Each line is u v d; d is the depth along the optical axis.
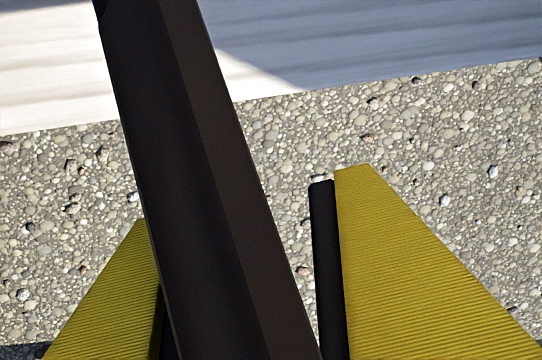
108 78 0.257
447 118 1.521
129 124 0.083
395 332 0.075
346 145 1.512
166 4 0.085
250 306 0.066
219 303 0.068
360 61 0.268
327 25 0.260
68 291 1.553
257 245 0.069
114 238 1.519
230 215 0.071
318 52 0.264
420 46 0.269
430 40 0.268
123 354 0.081
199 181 0.073
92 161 1.444
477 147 1.559
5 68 0.250
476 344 0.072
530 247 1.684
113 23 0.091
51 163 1.434
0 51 0.247
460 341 0.073
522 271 1.708
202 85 0.079
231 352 0.066
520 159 1.587
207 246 0.071
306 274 1.616
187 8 0.085
